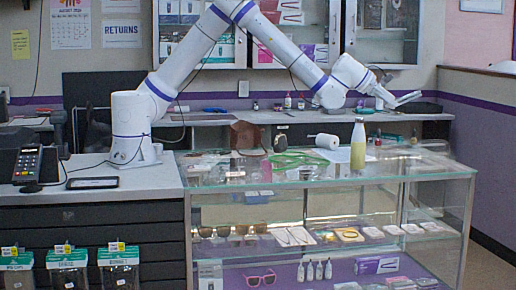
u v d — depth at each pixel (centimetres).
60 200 178.1
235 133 239.2
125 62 367.4
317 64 369.1
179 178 198.8
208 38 222.6
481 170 369.9
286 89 397.8
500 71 355.0
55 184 185.6
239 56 355.7
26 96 356.1
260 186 195.0
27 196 175.2
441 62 422.5
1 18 341.4
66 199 178.6
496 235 353.7
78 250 182.5
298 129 360.9
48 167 188.2
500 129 346.9
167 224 190.1
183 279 197.0
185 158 229.7
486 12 421.7
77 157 229.8
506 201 342.5
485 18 423.9
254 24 206.3
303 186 198.9
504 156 343.7
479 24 423.7
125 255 180.3
